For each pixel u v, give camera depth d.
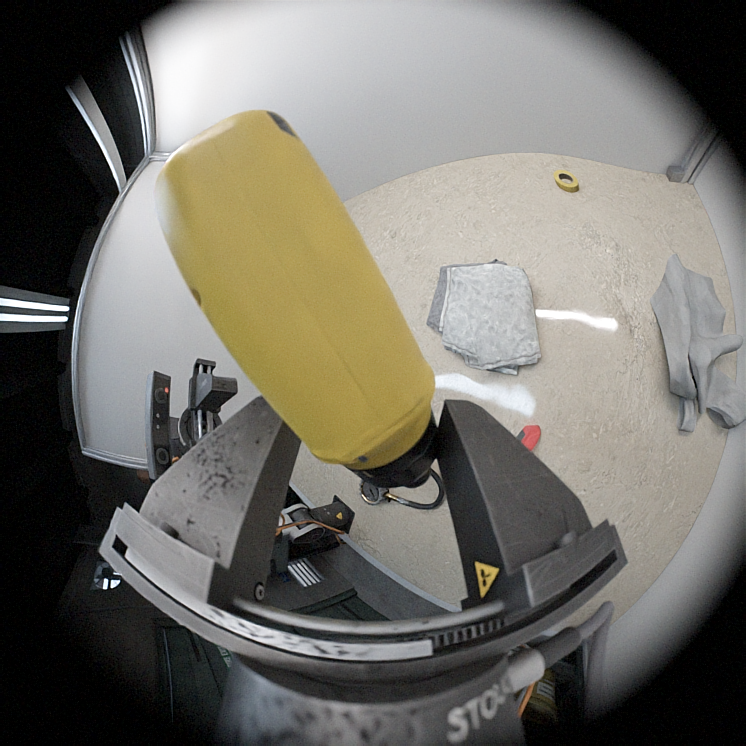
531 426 0.313
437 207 0.498
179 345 0.573
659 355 0.154
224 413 0.714
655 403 0.156
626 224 0.170
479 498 0.055
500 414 0.369
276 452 0.070
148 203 0.327
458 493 0.070
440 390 0.456
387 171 0.581
